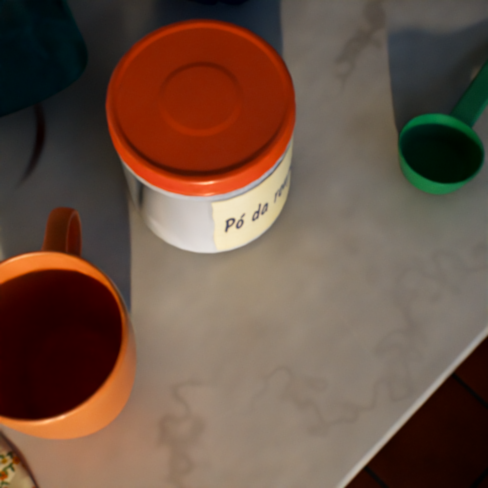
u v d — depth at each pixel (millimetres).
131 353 421
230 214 479
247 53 468
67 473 482
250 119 454
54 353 499
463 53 580
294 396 497
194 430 490
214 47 469
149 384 500
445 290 520
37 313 477
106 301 456
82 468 483
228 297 519
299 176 548
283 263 526
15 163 551
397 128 560
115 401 428
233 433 490
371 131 559
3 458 482
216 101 457
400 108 565
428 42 584
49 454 485
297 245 531
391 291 520
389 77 574
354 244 531
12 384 477
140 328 512
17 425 396
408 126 536
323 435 489
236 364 504
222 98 457
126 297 519
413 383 500
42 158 552
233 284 522
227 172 441
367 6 594
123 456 485
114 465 483
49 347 499
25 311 469
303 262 527
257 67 465
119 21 590
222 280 522
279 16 591
